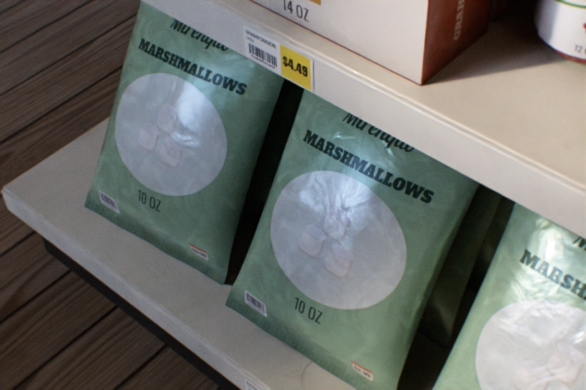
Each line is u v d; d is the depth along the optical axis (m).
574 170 0.507
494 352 0.731
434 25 0.537
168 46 0.906
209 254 0.925
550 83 0.558
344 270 0.802
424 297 0.793
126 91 0.933
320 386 0.850
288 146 0.843
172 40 0.904
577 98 0.548
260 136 0.885
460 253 0.823
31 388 1.013
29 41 1.447
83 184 1.041
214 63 0.881
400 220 0.779
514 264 0.725
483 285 0.752
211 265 0.935
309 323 0.837
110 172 0.963
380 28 0.557
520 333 0.717
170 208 0.923
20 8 1.509
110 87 1.364
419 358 0.867
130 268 0.954
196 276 0.944
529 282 0.714
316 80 0.597
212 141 0.888
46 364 1.034
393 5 0.538
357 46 0.580
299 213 0.824
